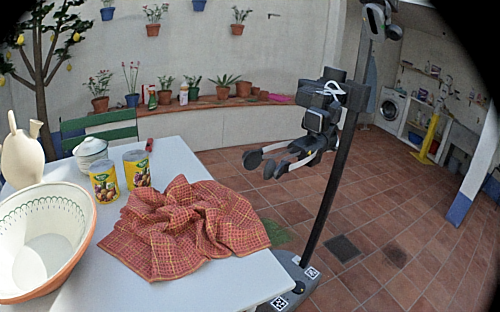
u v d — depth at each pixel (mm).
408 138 3786
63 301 380
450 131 2757
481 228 1814
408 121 3593
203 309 419
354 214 1870
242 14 2196
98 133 1127
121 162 820
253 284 472
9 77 1419
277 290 463
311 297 1247
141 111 2083
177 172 785
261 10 2238
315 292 1274
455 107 2867
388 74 3746
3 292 286
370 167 2625
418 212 1967
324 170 2425
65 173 745
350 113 751
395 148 3356
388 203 2044
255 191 2021
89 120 1095
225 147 2652
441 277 1311
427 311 1100
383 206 1996
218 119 2417
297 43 2685
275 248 1534
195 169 807
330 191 938
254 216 617
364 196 2101
